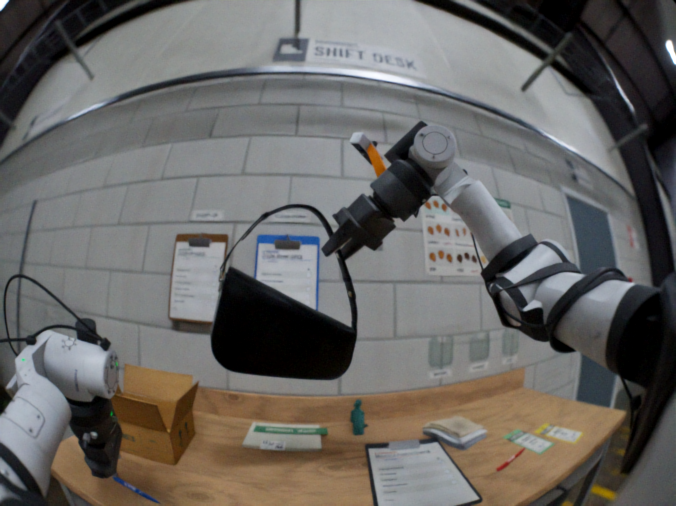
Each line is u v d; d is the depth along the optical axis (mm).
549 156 1202
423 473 422
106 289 760
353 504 338
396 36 1248
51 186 782
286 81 1041
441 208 981
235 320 337
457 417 685
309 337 396
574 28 1442
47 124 837
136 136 902
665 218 1025
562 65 1646
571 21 1387
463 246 960
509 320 303
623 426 791
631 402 79
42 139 814
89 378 161
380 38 1217
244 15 1178
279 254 848
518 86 1349
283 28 1154
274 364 366
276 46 1101
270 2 1249
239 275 347
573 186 1195
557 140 1258
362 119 1031
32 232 715
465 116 1133
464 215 347
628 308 100
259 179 920
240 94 999
